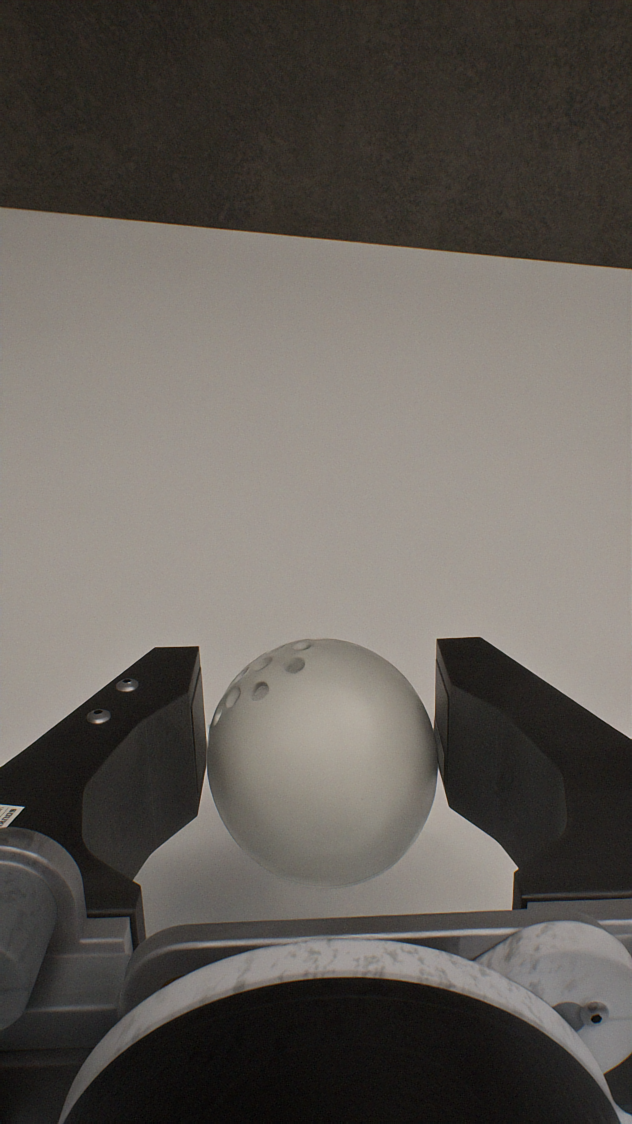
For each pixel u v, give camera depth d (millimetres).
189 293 509
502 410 427
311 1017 79
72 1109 87
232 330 476
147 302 497
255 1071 75
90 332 467
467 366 459
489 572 336
